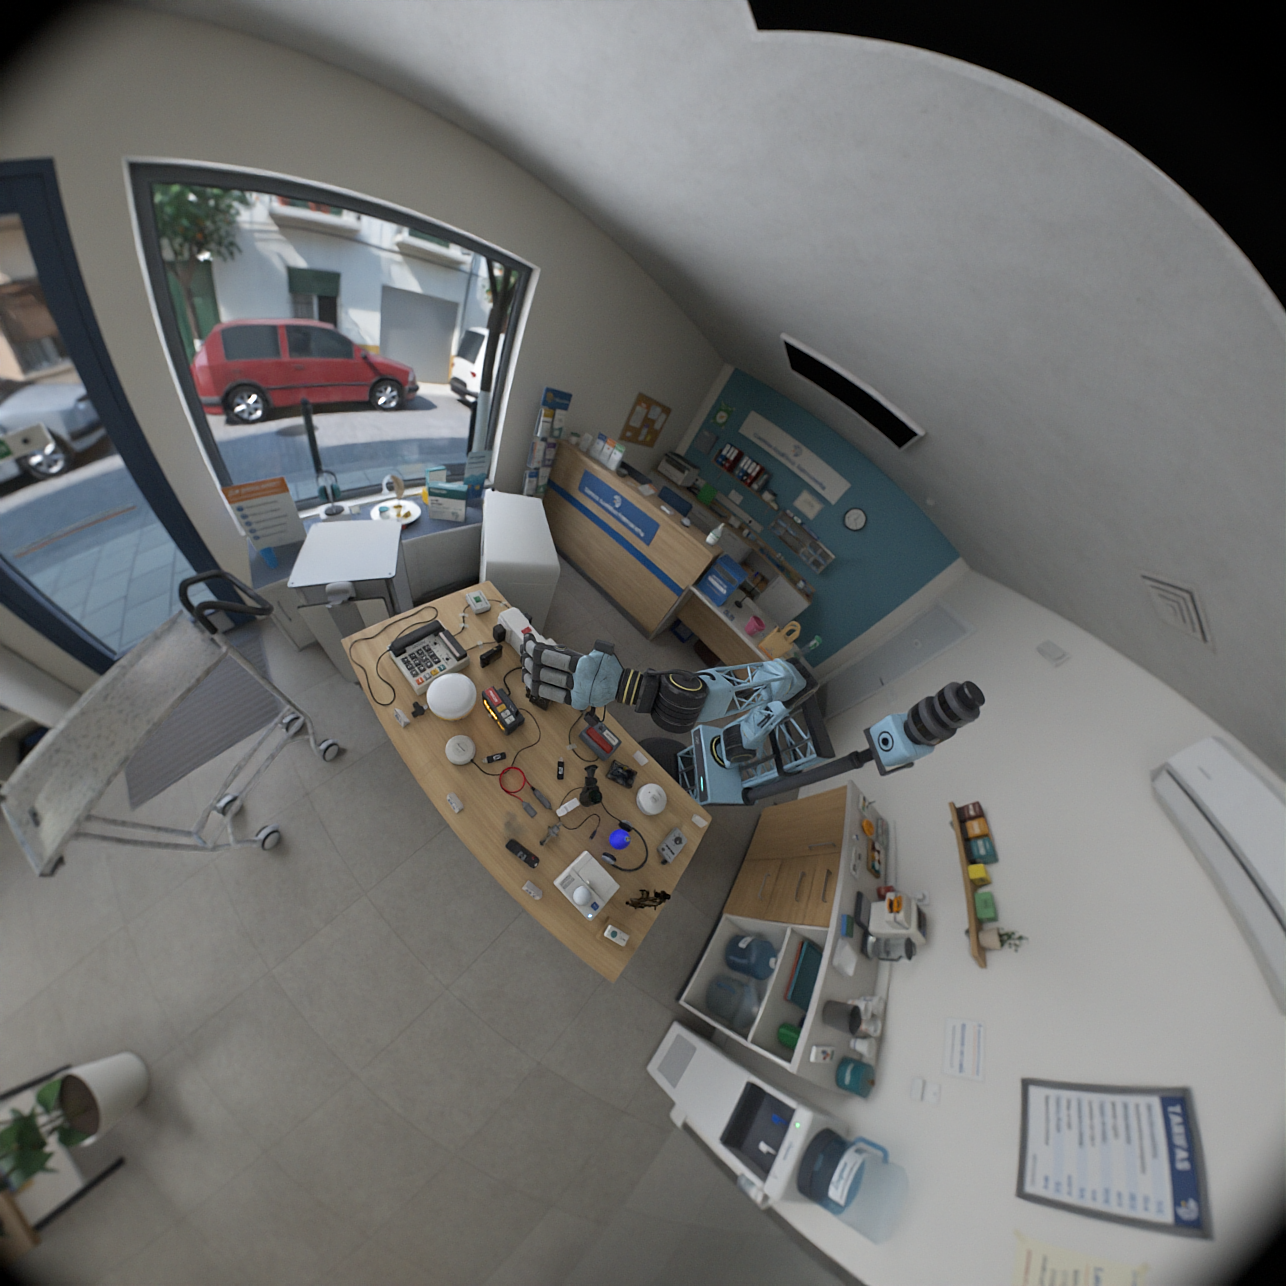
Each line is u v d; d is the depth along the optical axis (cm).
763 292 84.9
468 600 100.7
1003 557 119.0
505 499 150.1
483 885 110.2
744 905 131.6
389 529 100.1
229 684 87.6
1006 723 96.8
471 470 157.2
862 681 286.4
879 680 256.8
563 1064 70.2
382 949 73.2
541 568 129.4
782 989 79.2
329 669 126.1
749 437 288.5
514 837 67.0
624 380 200.2
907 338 53.6
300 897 66.8
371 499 135.7
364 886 84.5
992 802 81.5
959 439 78.7
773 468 293.8
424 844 108.4
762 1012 71.0
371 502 135.7
